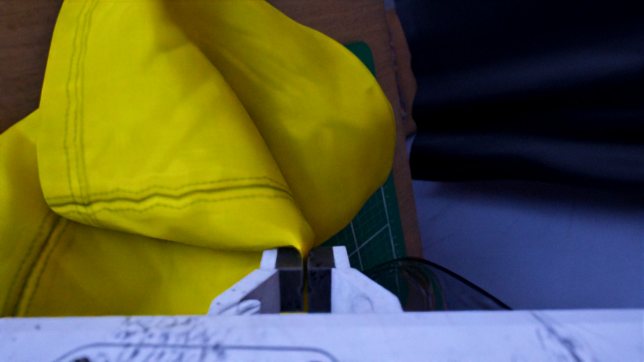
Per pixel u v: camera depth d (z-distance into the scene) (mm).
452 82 547
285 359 63
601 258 464
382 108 187
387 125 192
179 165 121
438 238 601
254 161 126
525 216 592
